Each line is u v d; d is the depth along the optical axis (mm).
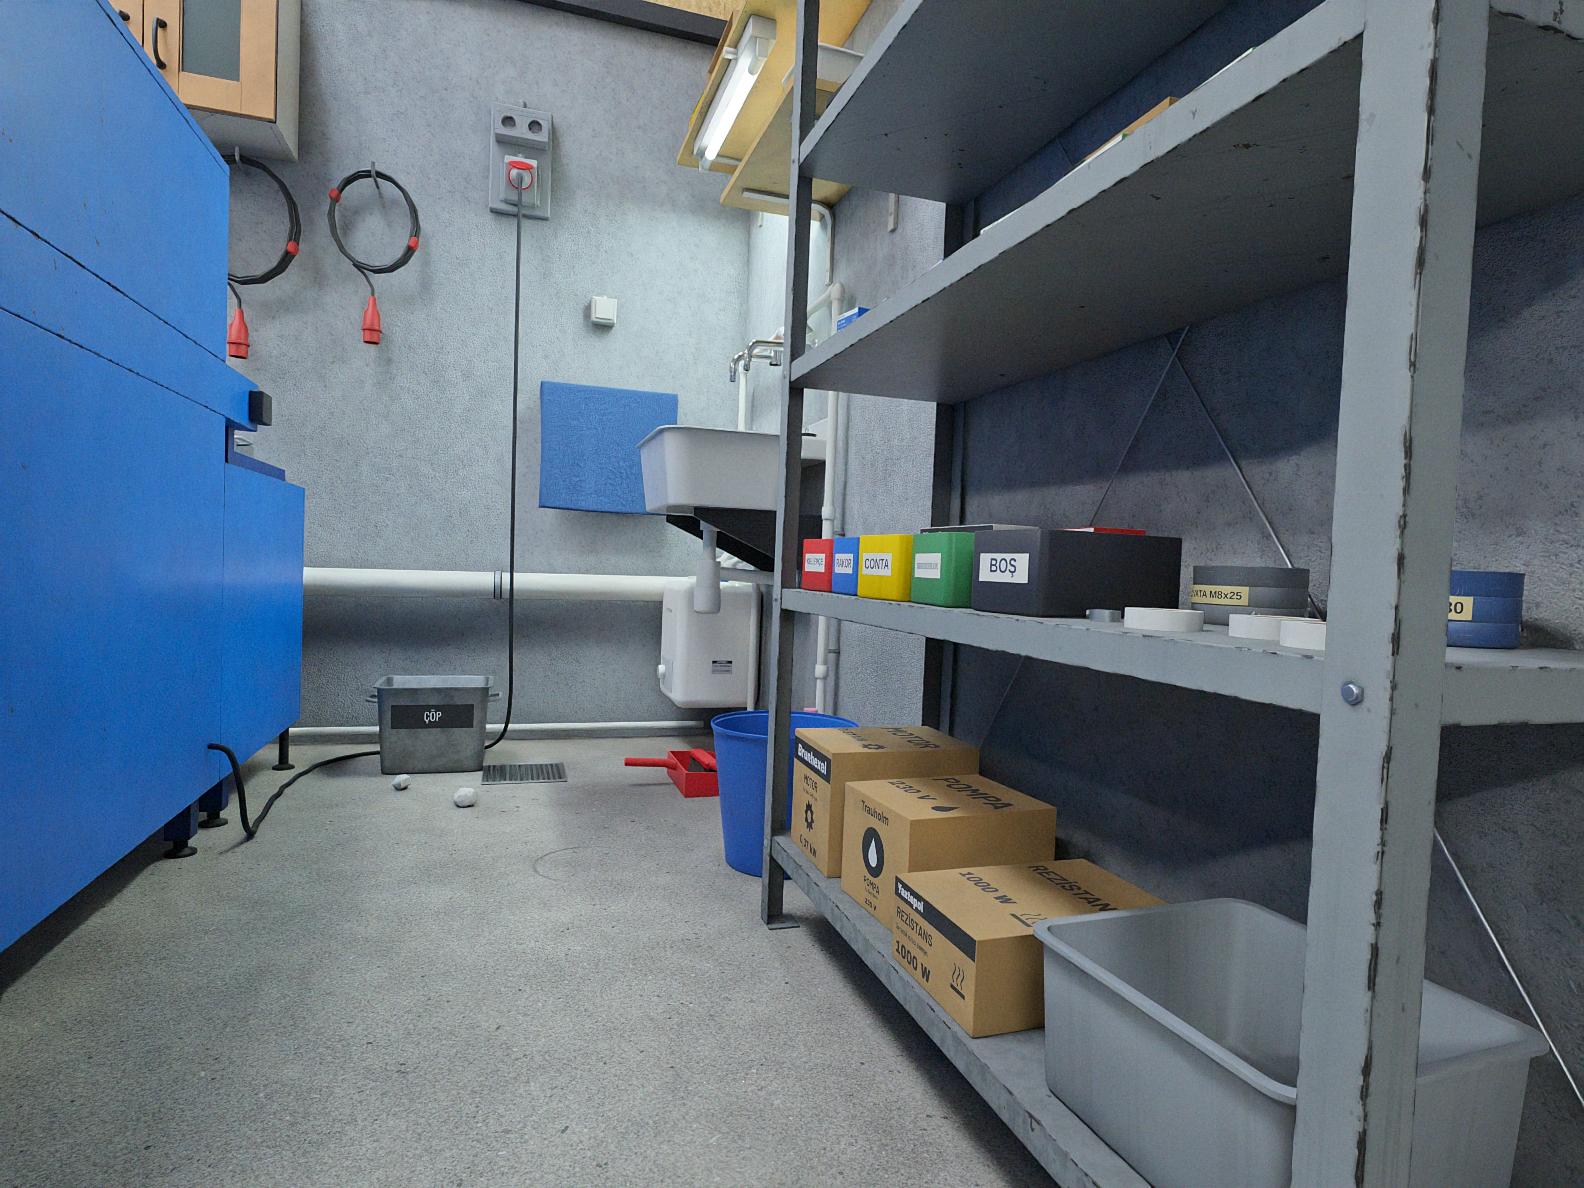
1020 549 755
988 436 1352
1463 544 674
